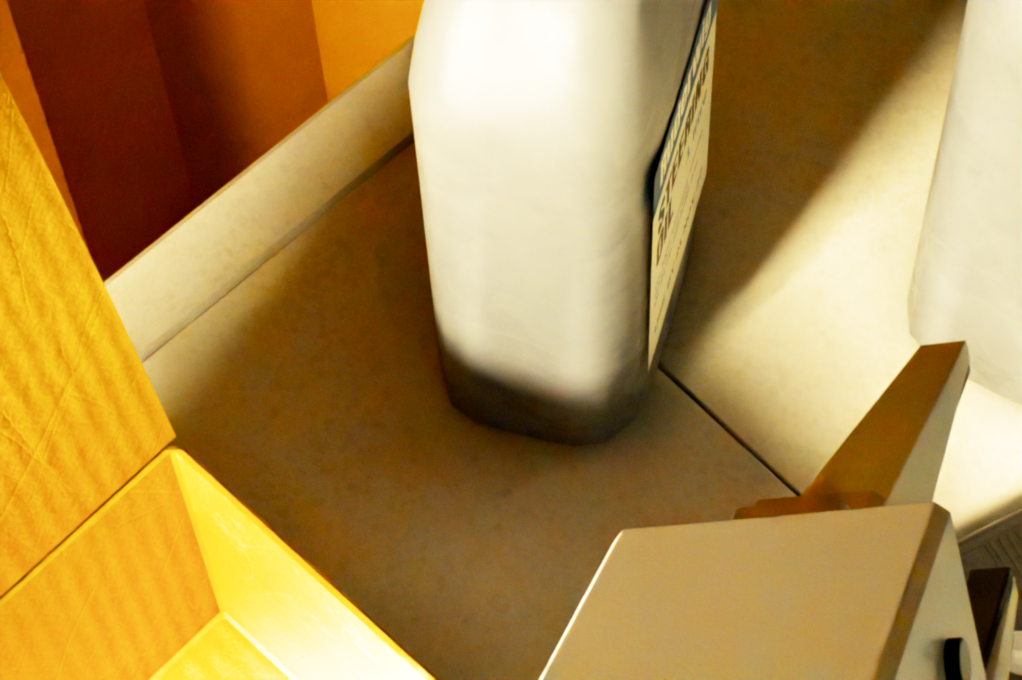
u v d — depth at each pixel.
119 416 0.696
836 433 0.837
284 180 0.879
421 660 0.809
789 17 0.900
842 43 0.896
